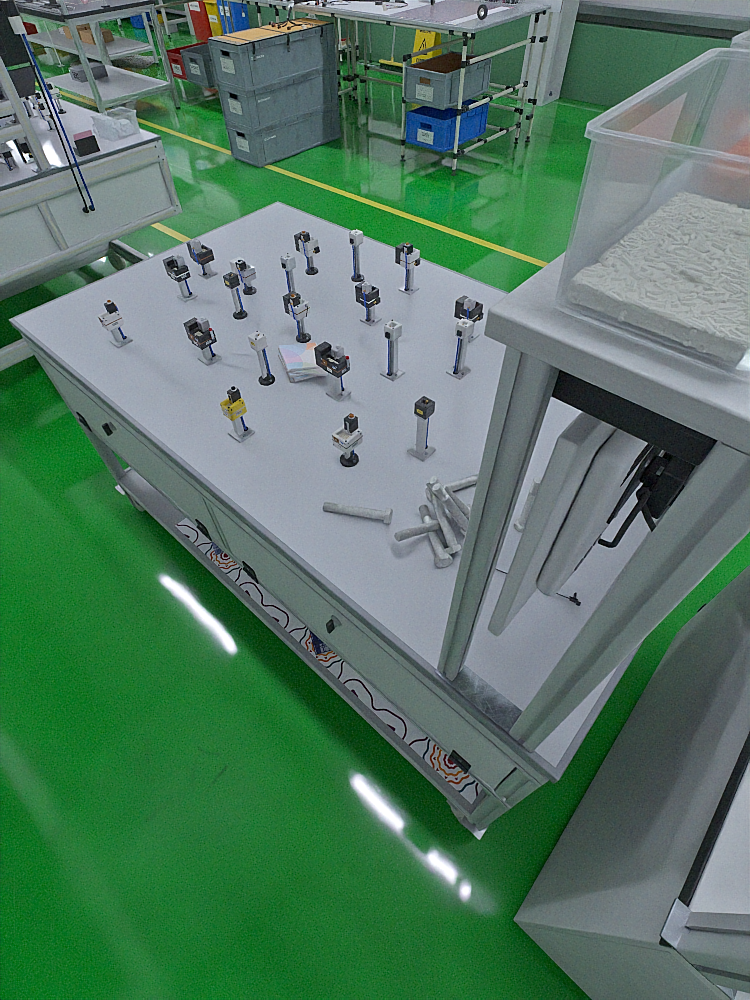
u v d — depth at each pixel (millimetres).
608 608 414
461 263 3346
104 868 1375
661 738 1038
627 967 719
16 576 1951
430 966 1237
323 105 4586
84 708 1638
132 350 1350
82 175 2212
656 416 328
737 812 572
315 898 1323
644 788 935
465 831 1405
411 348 1323
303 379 1243
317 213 3875
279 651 1739
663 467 550
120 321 1329
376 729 1421
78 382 1351
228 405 1073
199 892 1337
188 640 1772
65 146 2298
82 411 1582
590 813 1174
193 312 1456
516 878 1338
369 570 915
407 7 4059
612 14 4805
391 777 1492
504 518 462
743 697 780
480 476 432
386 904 1312
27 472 2286
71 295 1532
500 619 610
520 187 4075
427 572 910
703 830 626
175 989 1223
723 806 586
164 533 2058
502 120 5097
